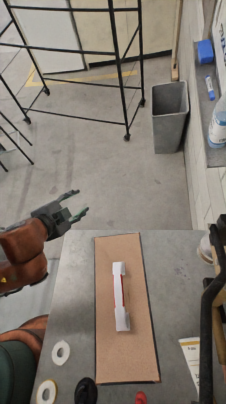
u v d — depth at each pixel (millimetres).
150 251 788
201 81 999
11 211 2090
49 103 2772
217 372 620
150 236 814
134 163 2120
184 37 2172
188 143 1823
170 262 759
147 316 688
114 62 2893
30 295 1691
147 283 740
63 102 2739
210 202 1165
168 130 1848
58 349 690
